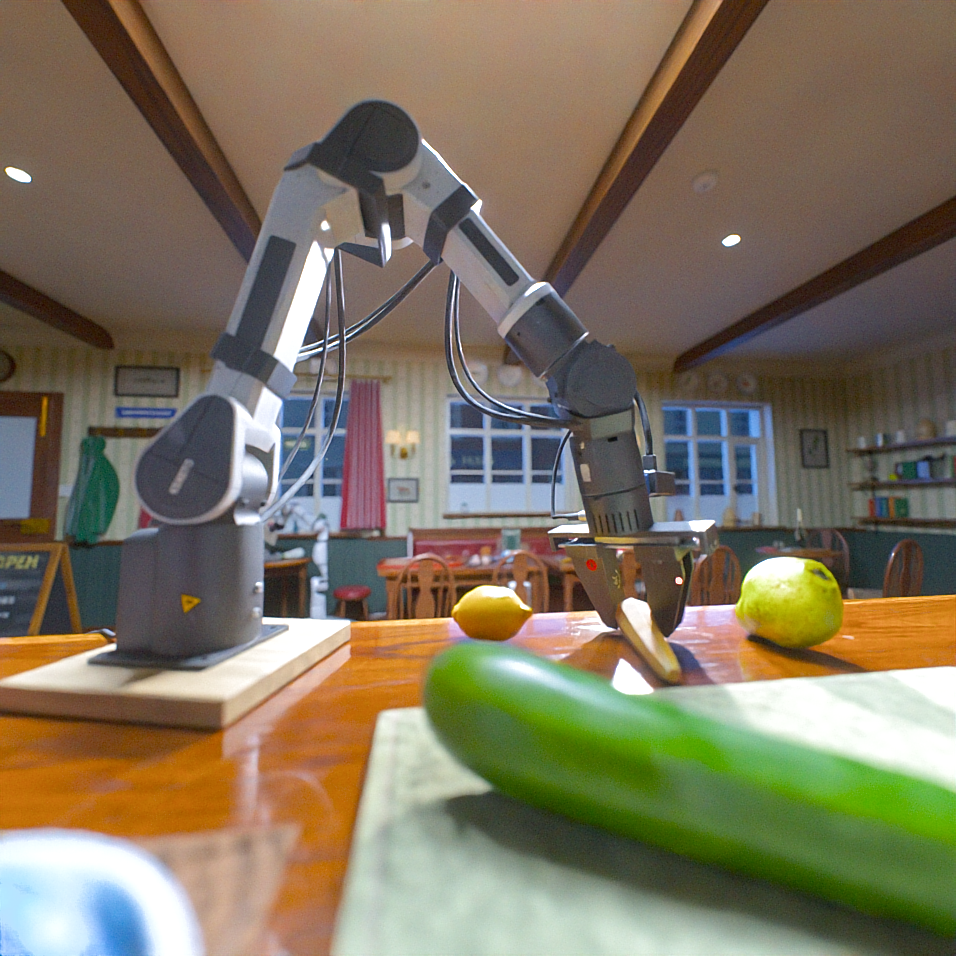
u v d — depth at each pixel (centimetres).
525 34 136.3
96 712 23.3
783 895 12.1
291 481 392.5
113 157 182.9
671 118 150.3
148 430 364.2
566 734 14.0
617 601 39.1
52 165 186.9
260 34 135.7
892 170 193.2
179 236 236.6
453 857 13.6
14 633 273.9
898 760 18.5
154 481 26.9
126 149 178.9
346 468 378.2
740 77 150.5
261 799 16.9
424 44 139.0
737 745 13.0
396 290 297.6
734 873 12.9
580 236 216.3
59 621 304.1
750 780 12.2
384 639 37.0
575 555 39.5
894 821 10.9
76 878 7.2
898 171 193.8
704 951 10.7
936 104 161.3
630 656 32.5
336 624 36.0
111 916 6.9
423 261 262.5
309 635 33.0
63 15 130.1
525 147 179.3
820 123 169.0
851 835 11.1
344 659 32.3
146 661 26.6
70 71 146.8
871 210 219.6
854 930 11.1
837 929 11.2
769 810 11.8
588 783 13.3
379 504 371.1
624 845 13.9
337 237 36.0
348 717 23.4
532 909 11.8
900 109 163.2
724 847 12.1
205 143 165.0
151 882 6.7
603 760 13.4
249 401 30.1
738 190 204.9
